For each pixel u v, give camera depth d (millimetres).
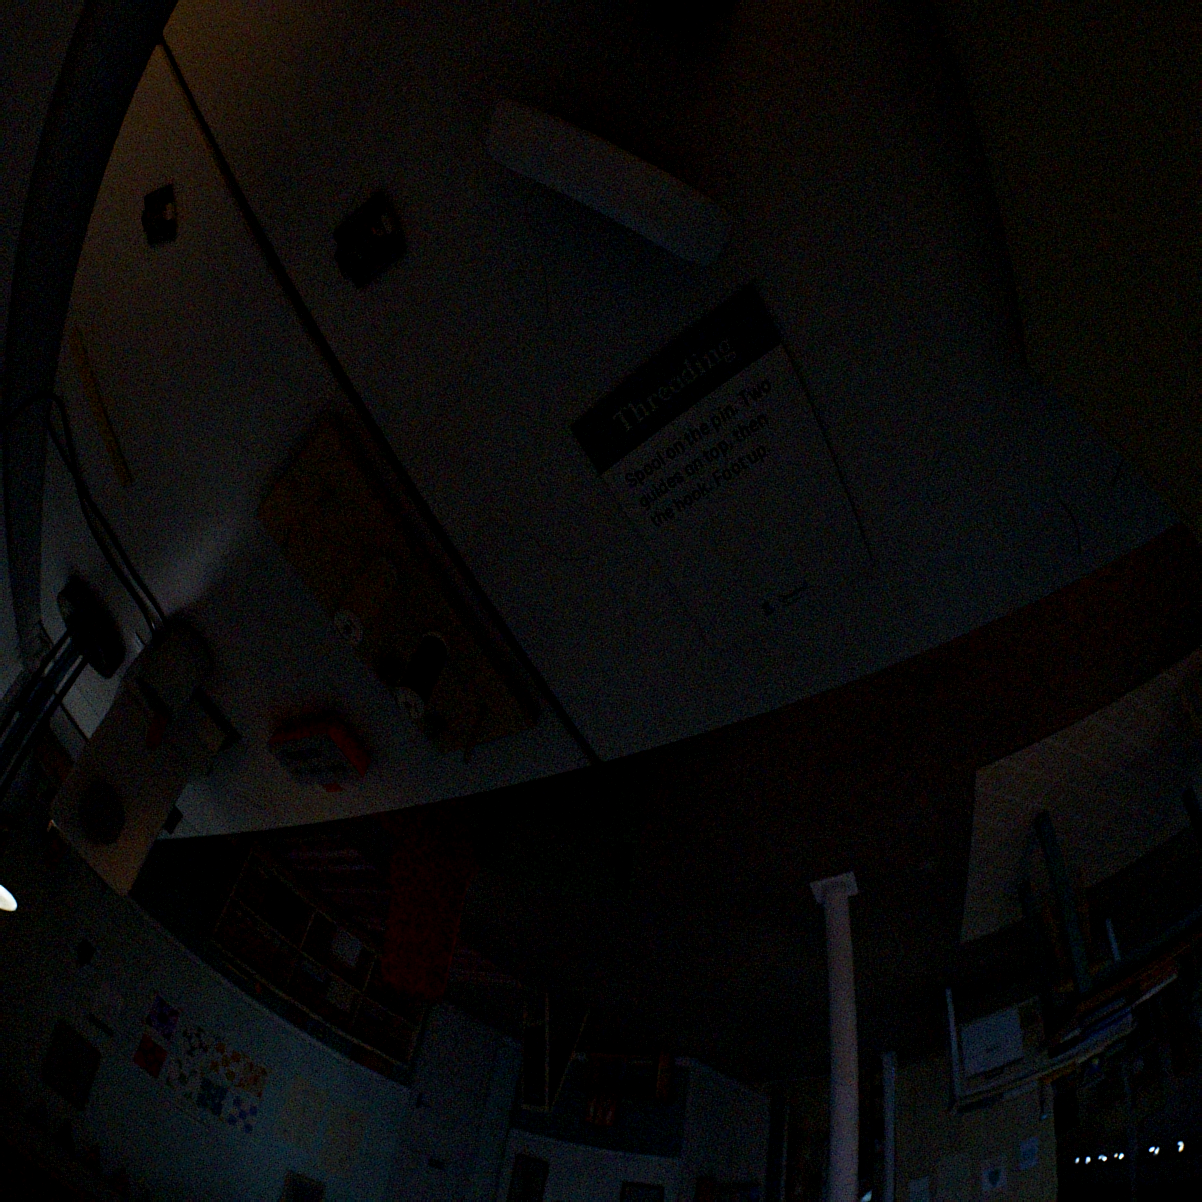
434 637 373
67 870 1866
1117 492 220
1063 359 164
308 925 3243
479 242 238
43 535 491
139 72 189
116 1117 1420
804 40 156
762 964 2498
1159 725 1128
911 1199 2686
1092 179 91
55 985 1464
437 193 226
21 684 658
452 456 312
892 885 1868
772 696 371
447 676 404
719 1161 4019
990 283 192
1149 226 72
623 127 197
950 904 1933
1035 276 162
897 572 296
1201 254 52
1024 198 143
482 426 297
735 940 2337
